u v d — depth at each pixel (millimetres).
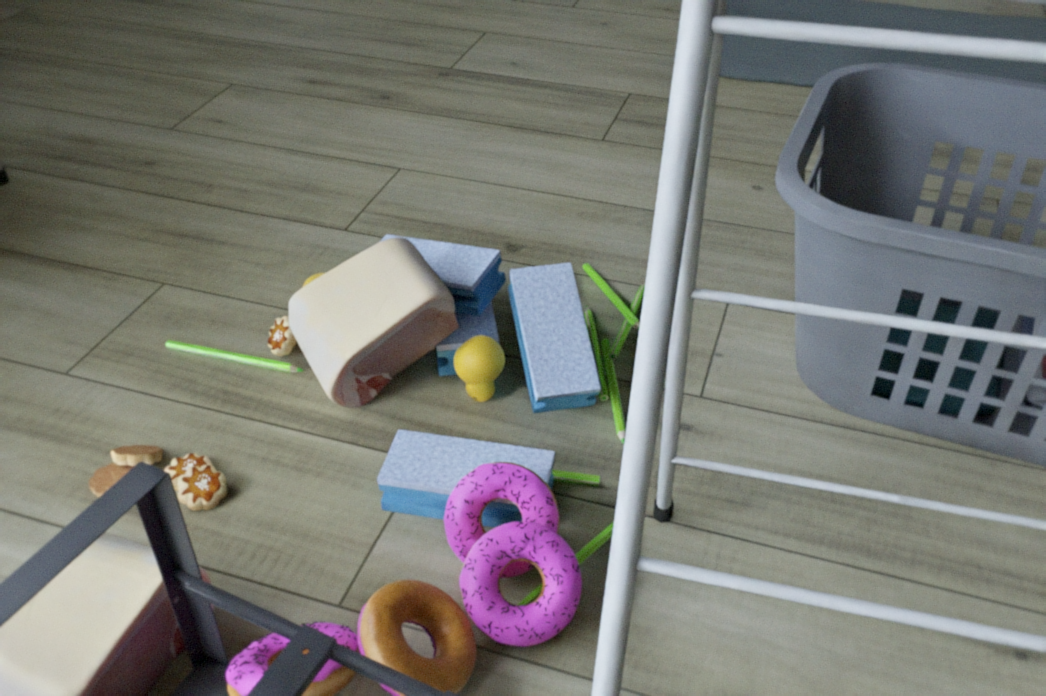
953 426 1029
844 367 1036
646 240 1361
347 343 1022
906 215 1227
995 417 1074
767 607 881
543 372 1055
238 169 1516
